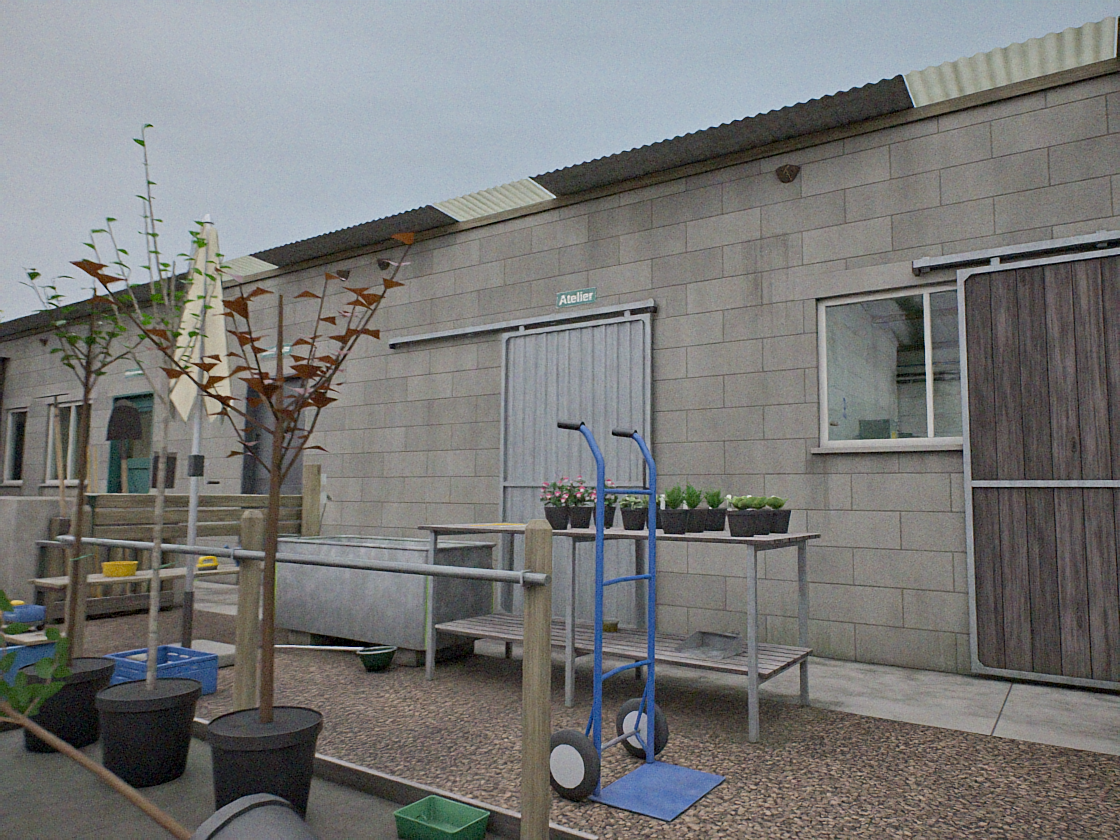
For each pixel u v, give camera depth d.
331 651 4.464
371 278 6.834
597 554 2.380
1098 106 3.893
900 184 4.396
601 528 2.385
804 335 4.635
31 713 2.166
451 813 2.029
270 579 2.080
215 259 4.272
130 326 9.134
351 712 3.220
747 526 3.058
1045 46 3.820
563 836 1.867
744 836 2.078
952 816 2.223
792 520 4.586
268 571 2.081
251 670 2.332
